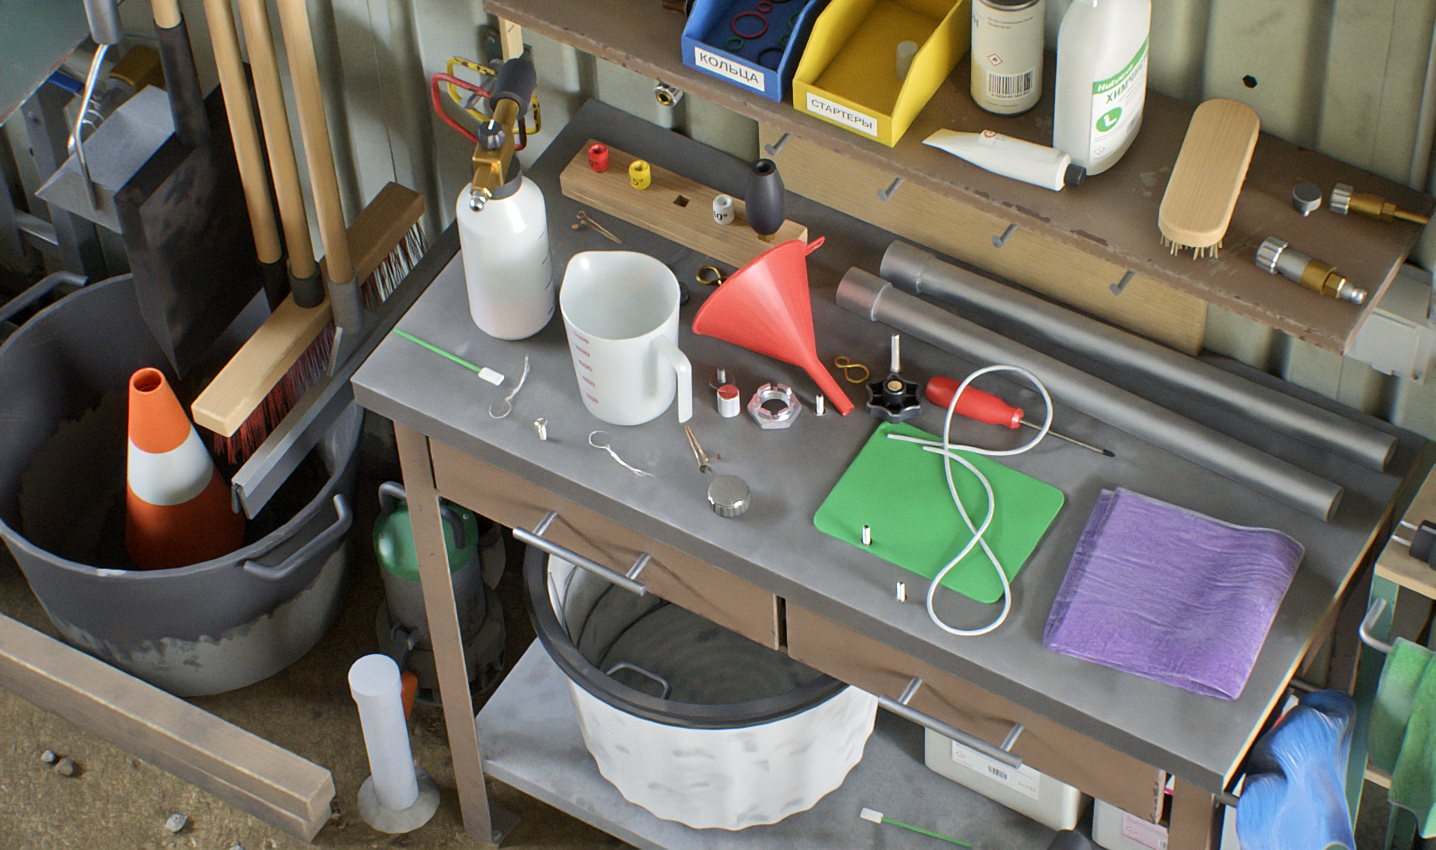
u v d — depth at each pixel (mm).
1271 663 3274
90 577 4080
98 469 4507
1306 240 3159
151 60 4150
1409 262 3294
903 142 3253
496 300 3503
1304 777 3353
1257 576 3303
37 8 3785
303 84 3576
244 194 3893
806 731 3819
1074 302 3549
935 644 3303
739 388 3507
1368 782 3900
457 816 4217
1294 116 3229
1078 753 3346
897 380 3465
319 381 3880
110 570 4076
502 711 4090
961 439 3455
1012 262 3556
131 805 4245
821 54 3287
